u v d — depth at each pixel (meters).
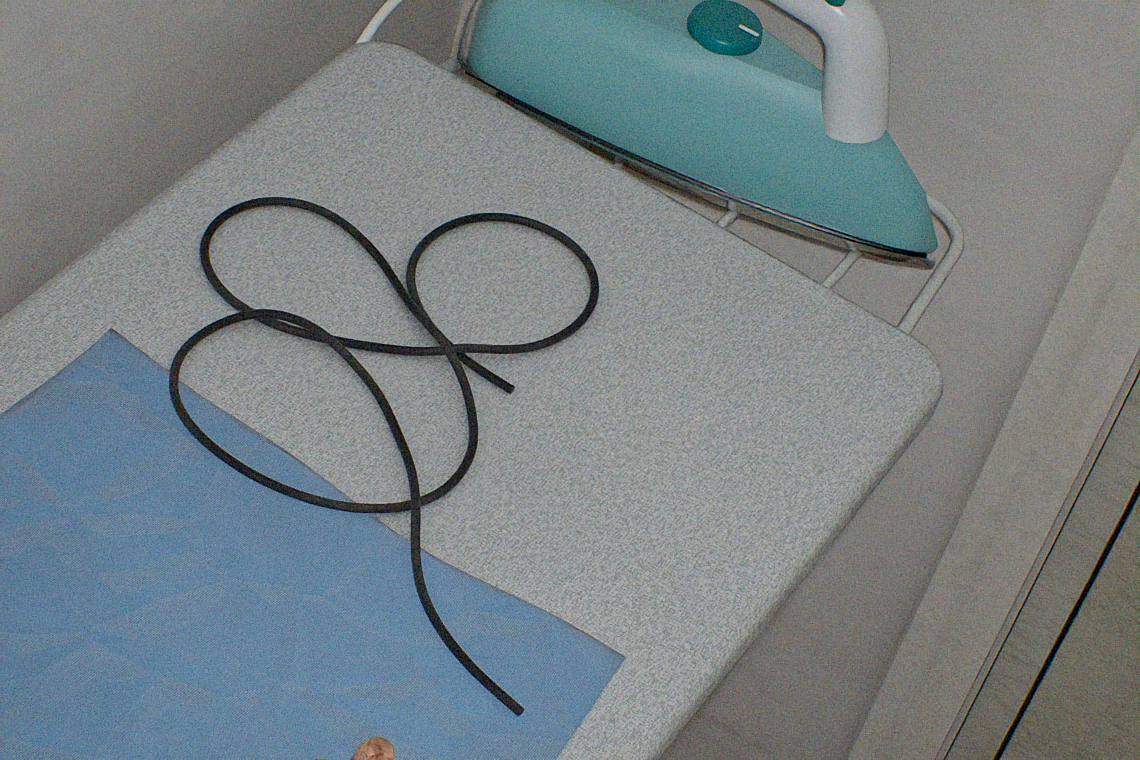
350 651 1.189
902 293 1.644
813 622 1.840
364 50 1.483
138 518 1.217
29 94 1.281
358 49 1.483
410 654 1.195
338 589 1.212
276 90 1.530
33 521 1.203
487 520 1.260
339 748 1.151
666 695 1.209
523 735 1.176
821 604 1.826
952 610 1.745
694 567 1.266
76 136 1.347
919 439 1.700
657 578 1.257
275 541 1.224
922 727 1.822
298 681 1.172
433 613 1.208
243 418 1.274
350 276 1.356
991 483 1.667
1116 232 1.516
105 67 1.335
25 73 1.267
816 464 1.330
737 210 1.477
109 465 1.236
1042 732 1.783
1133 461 1.617
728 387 1.355
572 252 1.402
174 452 1.249
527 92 1.488
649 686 1.210
